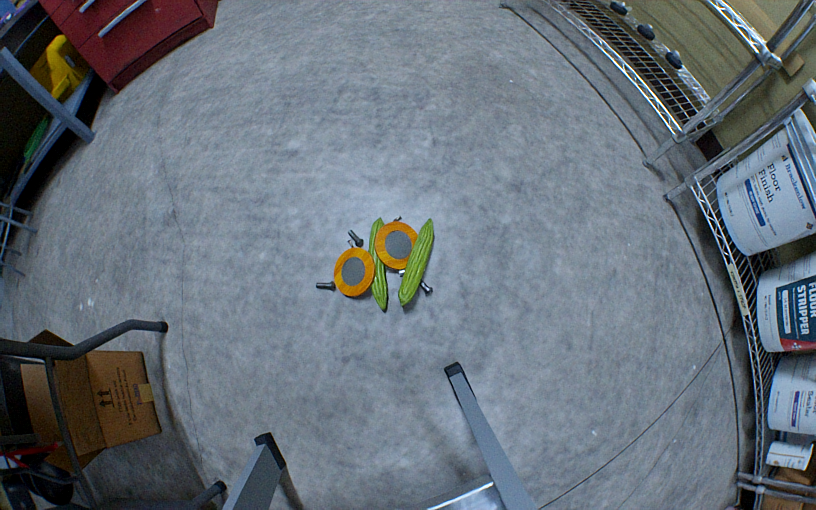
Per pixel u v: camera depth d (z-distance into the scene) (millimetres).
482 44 803
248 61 786
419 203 629
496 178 651
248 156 664
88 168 681
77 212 622
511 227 618
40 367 244
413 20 840
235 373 516
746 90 400
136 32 621
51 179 683
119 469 383
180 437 456
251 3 944
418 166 656
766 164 309
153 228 605
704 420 467
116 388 368
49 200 644
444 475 470
